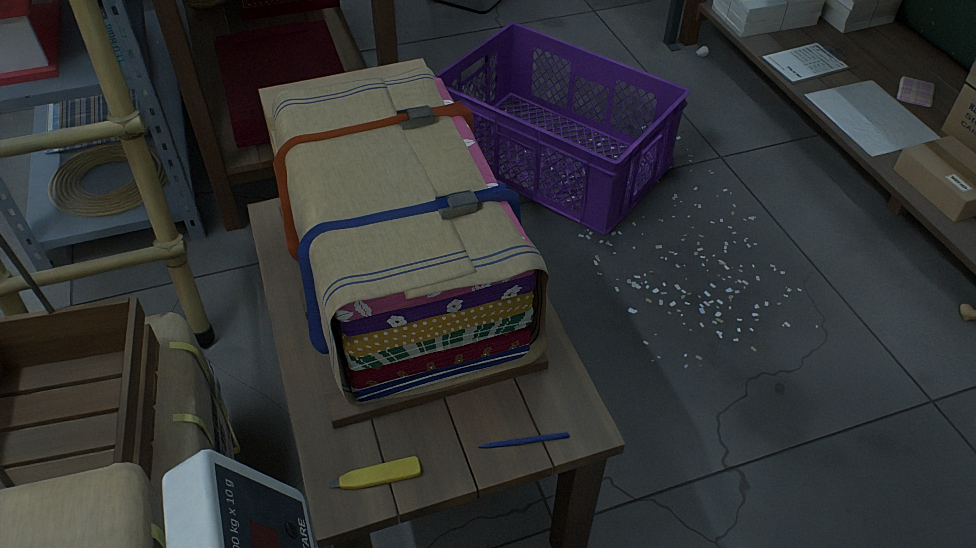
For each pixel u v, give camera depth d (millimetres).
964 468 1657
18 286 1599
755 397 1775
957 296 1987
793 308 1956
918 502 1603
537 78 2463
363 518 1127
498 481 1168
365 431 1225
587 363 1836
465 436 1220
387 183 1223
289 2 2508
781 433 1712
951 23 2460
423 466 1184
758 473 1645
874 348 1872
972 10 2380
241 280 2007
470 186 1218
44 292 1975
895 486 1627
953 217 1935
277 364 1828
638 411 1747
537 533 1557
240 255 2068
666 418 1735
